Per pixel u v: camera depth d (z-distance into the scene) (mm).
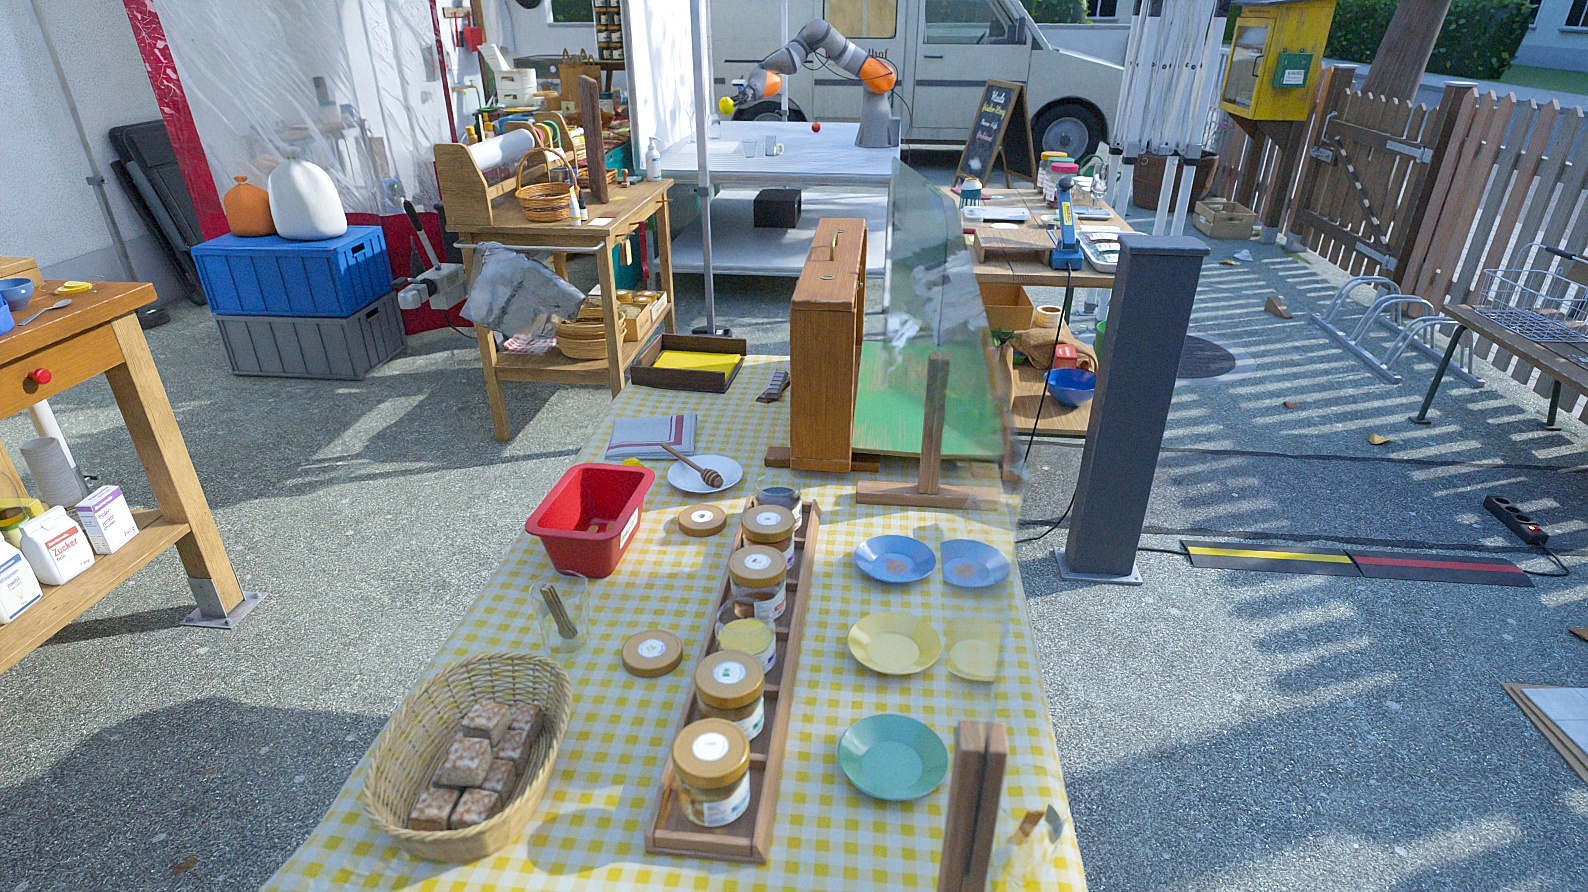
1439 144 4068
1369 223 4617
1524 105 3532
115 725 1901
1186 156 3762
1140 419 2160
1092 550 2357
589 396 3489
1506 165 3624
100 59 4126
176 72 3669
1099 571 2387
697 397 1644
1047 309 3396
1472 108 3867
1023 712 910
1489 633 2179
